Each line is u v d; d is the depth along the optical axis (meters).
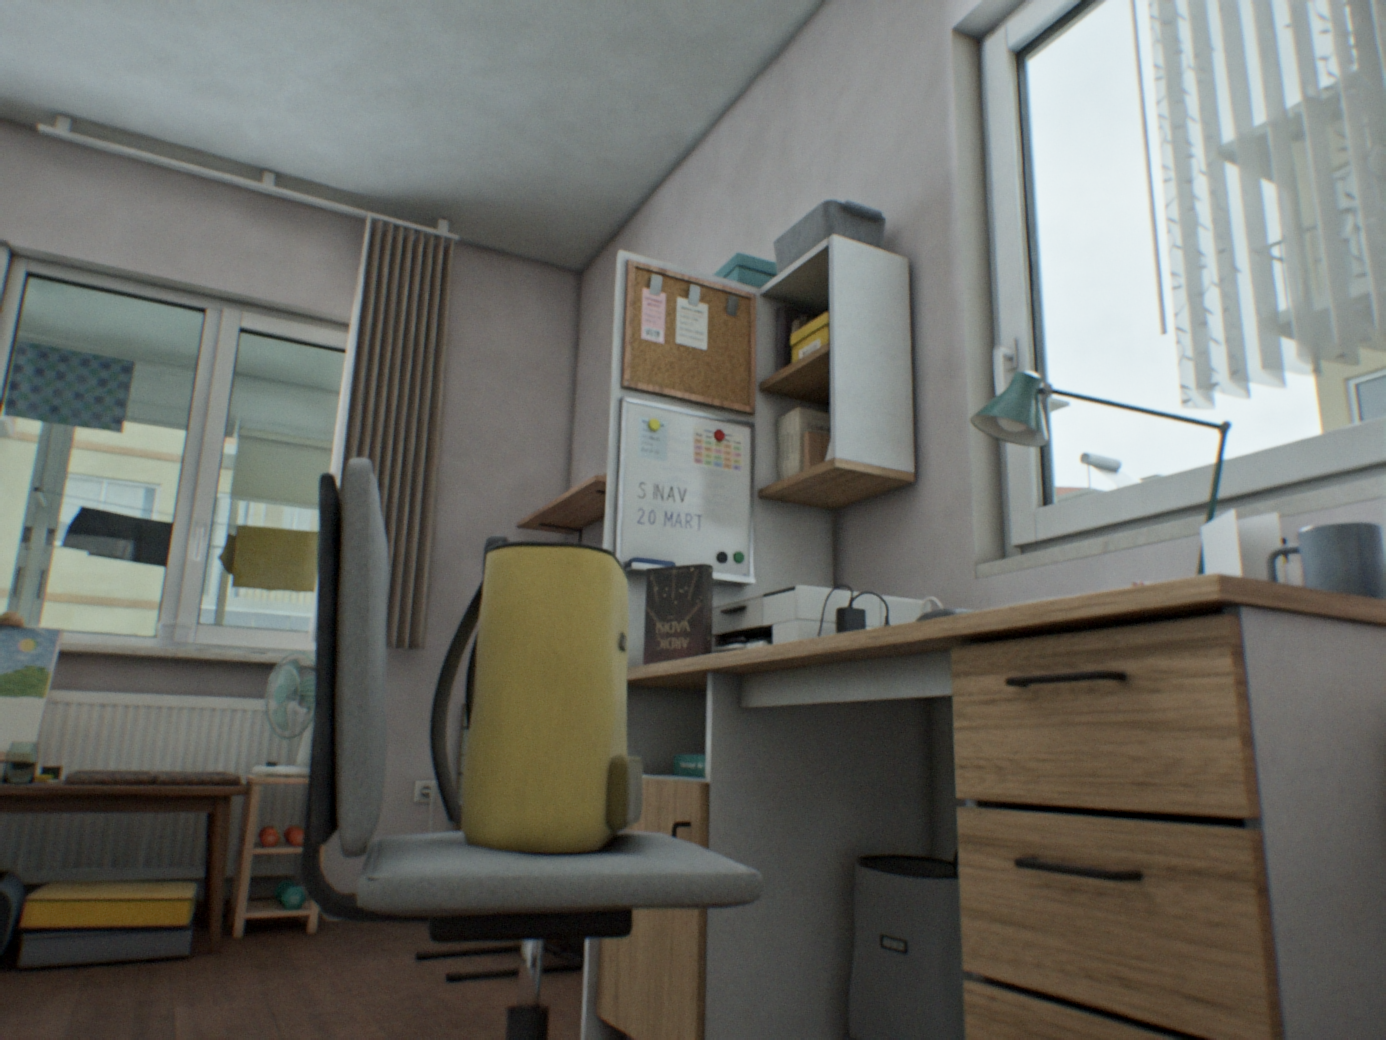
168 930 2.681
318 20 3.034
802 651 1.455
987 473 2.125
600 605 1.210
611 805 1.162
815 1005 1.737
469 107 3.428
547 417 4.362
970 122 2.328
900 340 2.302
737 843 1.726
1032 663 1.093
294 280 3.947
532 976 1.205
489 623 1.196
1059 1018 1.000
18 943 2.644
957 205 2.256
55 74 3.308
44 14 3.036
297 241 3.983
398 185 3.912
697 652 2.008
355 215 3.996
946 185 2.300
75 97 3.424
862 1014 1.655
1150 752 0.949
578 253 4.411
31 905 2.562
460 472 4.121
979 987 1.099
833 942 1.779
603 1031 1.972
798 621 1.871
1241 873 0.855
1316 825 0.896
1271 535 1.258
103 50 3.188
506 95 3.361
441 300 4.113
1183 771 0.916
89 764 3.200
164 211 3.762
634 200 3.979
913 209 2.400
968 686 1.175
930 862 1.812
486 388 4.251
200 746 3.363
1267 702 0.897
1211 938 0.871
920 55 2.458
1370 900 0.913
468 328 4.265
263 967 2.620
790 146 2.983
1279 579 1.242
